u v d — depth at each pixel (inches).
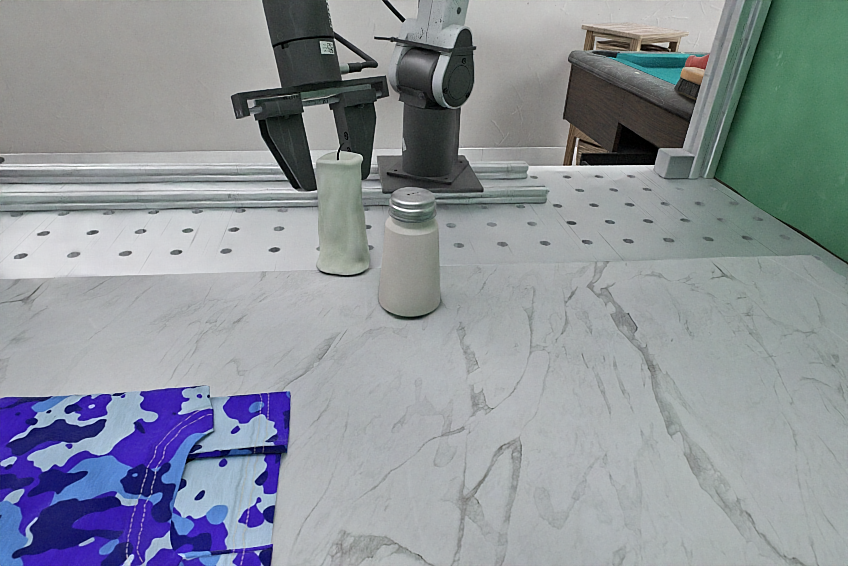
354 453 14.28
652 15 113.35
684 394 16.68
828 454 14.87
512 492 13.45
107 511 12.25
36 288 20.22
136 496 12.72
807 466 14.49
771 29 28.74
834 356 18.58
